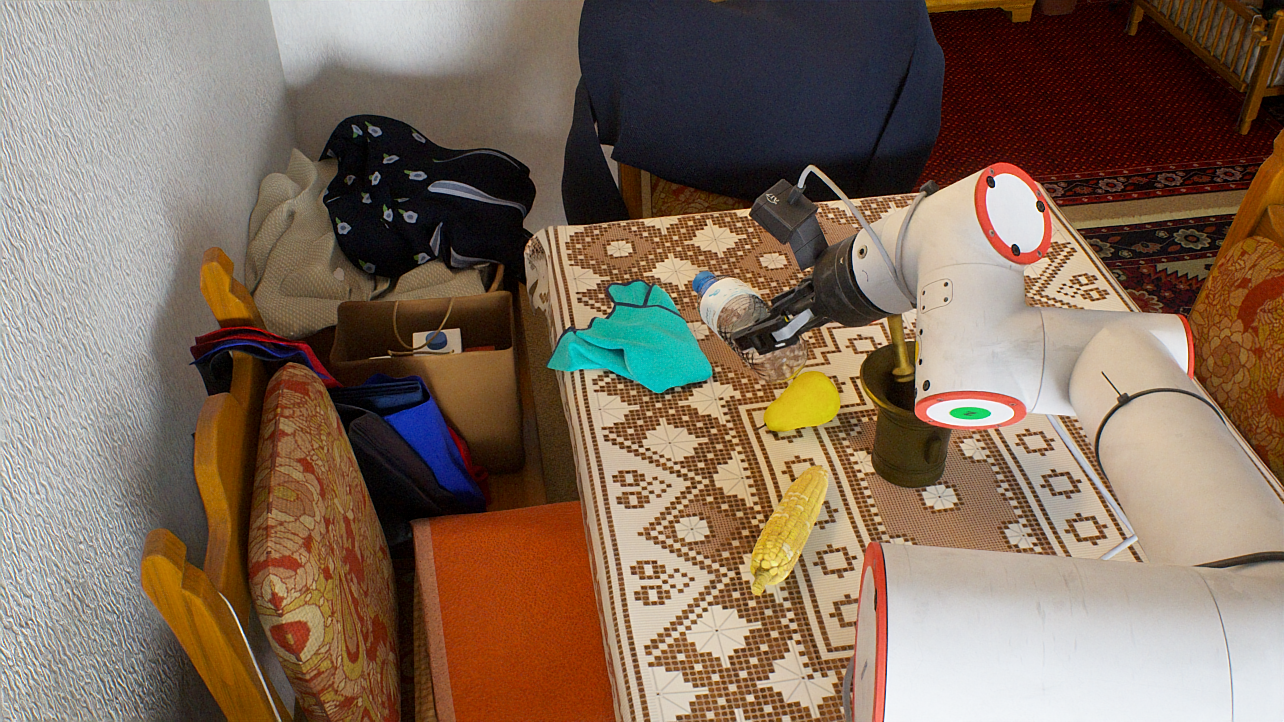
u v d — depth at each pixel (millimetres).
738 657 1236
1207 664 495
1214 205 3311
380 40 2634
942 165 3487
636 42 1949
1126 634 504
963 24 4238
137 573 1275
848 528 1372
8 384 996
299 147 2758
